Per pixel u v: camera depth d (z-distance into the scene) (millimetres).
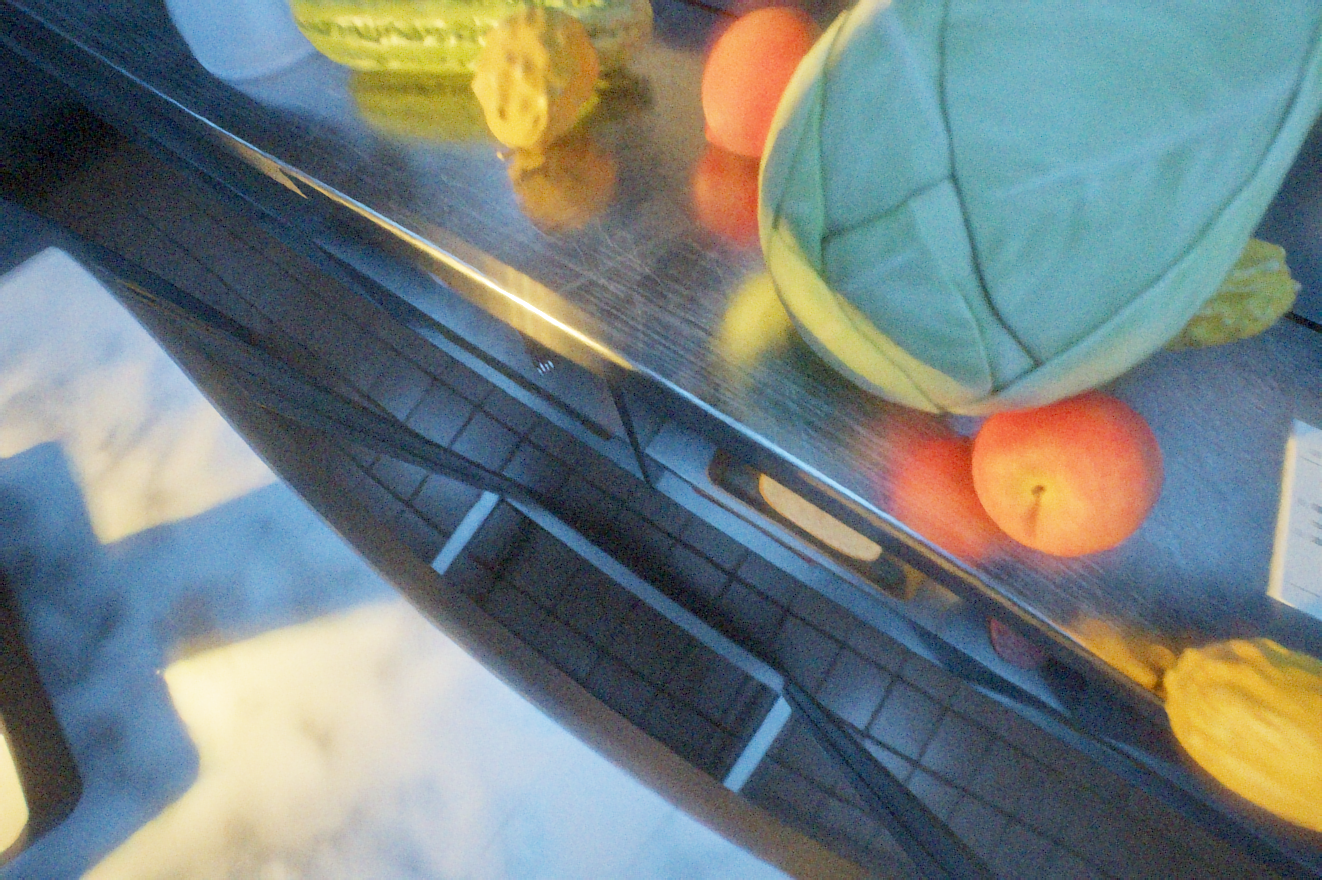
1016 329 108
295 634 164
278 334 1230
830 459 203
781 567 902
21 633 161
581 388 637
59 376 193
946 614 562
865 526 216
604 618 1042
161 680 157
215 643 161
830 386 212
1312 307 220
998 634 542
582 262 228
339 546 173
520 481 1121
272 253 1307
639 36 236
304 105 267
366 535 199
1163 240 86
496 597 1052
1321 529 192
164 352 196
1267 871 877
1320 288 213
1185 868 875
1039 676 538
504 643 197
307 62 280
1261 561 189
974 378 128
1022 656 535
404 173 246
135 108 799
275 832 144
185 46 289
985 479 166
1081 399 145
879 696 996
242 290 1273
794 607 1049
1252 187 83
